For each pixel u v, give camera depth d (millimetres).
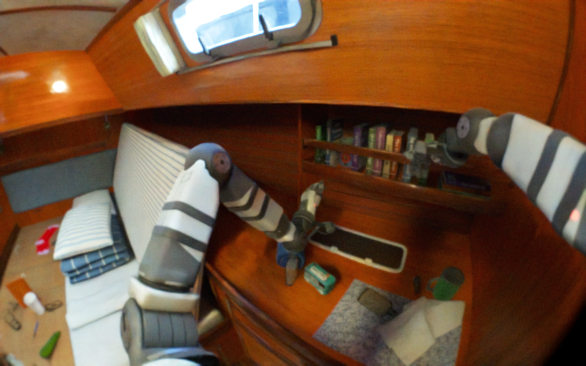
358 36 343
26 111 618
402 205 796
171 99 846
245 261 659
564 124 114
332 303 463
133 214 869
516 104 219
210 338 582
